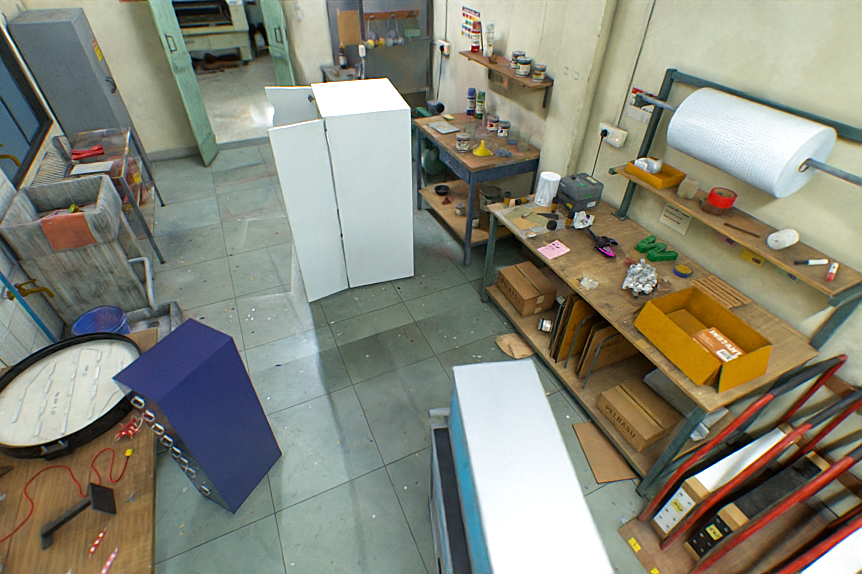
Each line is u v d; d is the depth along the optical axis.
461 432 1.275
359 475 2.210
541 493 1.074
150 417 1.620
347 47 5.051
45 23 3.366
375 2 3.844
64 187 2.803
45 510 1.592
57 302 2.739
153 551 1.509
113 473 1.699
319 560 1.919
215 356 1.628
